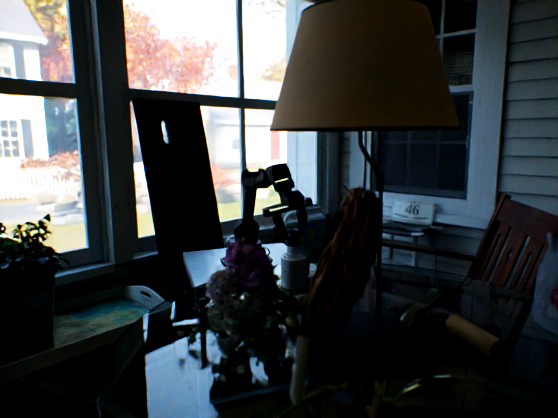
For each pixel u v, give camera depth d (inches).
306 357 29.42
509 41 96.66
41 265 58.84
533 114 95.25
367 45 28.41
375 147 123.72
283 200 48.60
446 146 110.21
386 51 28.36
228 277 33.37
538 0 92.71
